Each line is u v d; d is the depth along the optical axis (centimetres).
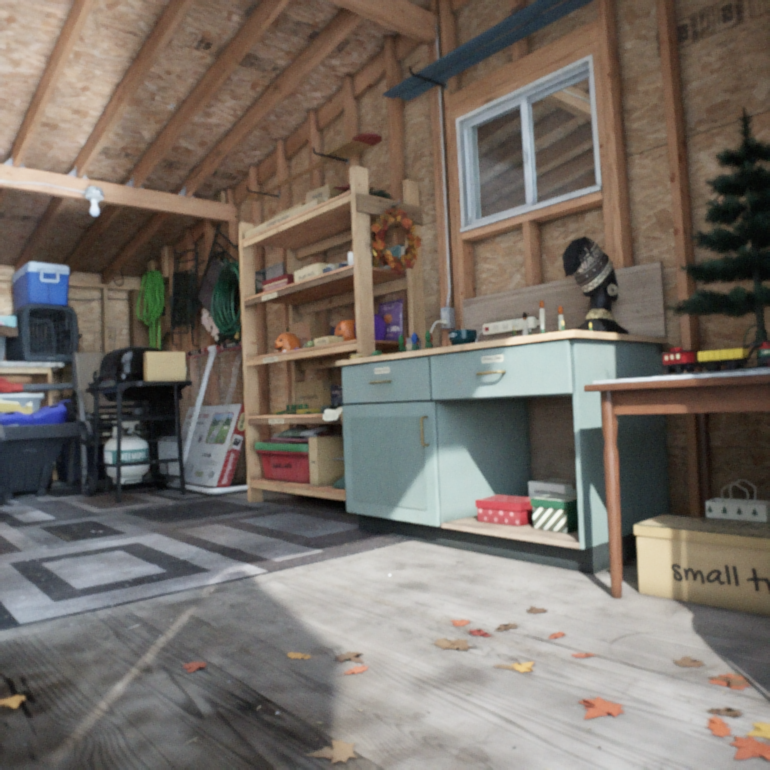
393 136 369.4
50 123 402.6
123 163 463.0
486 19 326.4
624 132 270.3
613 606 176.8
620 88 270.2
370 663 145.4
